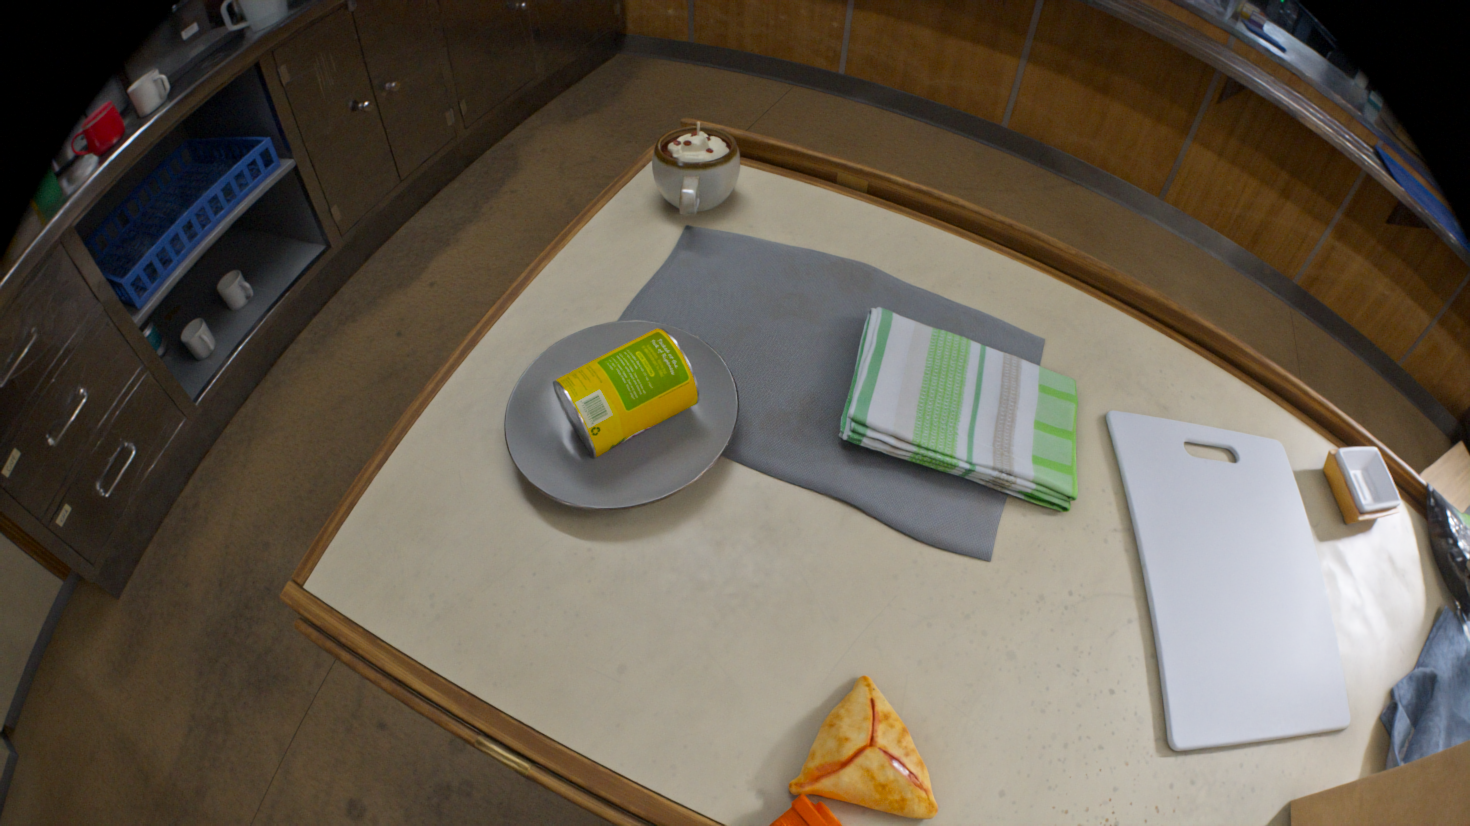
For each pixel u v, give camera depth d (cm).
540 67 193.7
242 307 150.5
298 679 130.4
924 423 64.5
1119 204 205.0
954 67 191.0
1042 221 195.2
